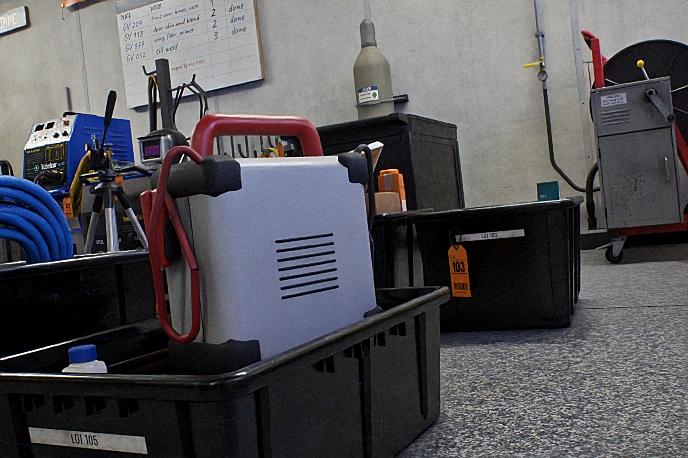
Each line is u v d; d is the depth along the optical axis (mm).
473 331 1755
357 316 956
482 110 4021
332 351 722
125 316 1249
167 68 4209
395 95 4251
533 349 1474
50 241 1334
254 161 870
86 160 3947
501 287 1707
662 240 3639
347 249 951
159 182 802
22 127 5699
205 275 834
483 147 4032
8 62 5726
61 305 1147
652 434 899
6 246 4839
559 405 1065
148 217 874
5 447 742
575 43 3773
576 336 1559
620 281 2385
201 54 4814
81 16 5342
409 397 952
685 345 1362
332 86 4435
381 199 1920
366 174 982
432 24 4122
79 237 5491
